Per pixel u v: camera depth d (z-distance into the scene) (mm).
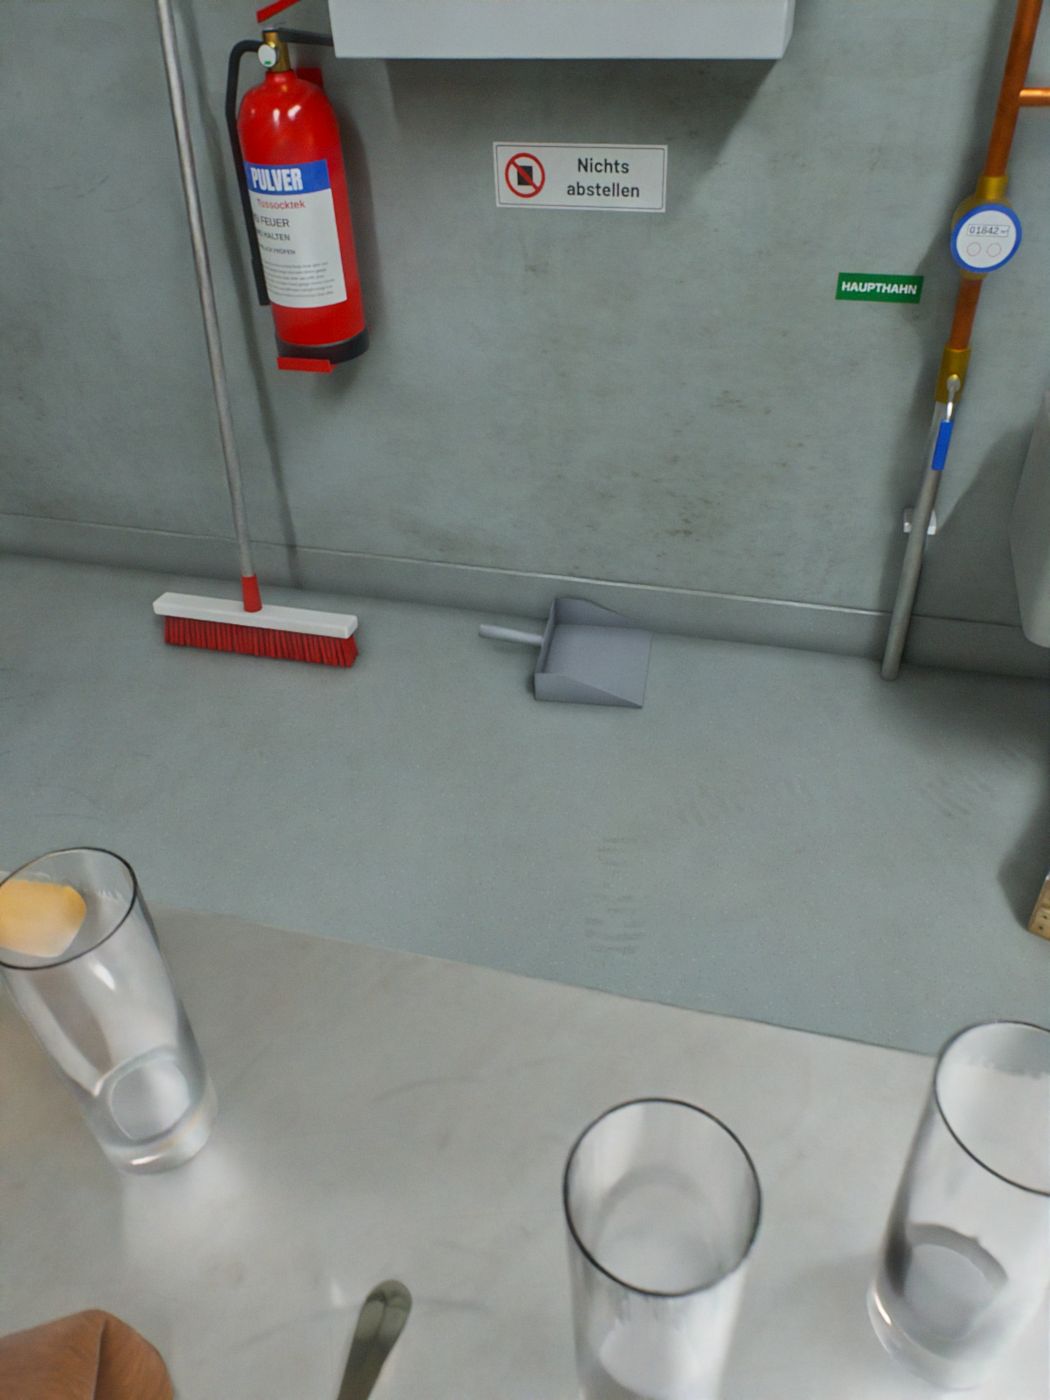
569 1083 386
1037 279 1530
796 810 1692
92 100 1720
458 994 416
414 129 1621
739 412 1762
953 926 1509
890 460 1746
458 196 1665
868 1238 341
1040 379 1611
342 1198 357
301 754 1839
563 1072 389
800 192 1539
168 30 1549
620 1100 380
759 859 1618
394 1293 331
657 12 1302
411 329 1820
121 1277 340
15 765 1847
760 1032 398
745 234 1592
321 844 1677
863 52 1418
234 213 1774
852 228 1550
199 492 2150
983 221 1405
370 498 2053
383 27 1389
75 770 1831
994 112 1421
